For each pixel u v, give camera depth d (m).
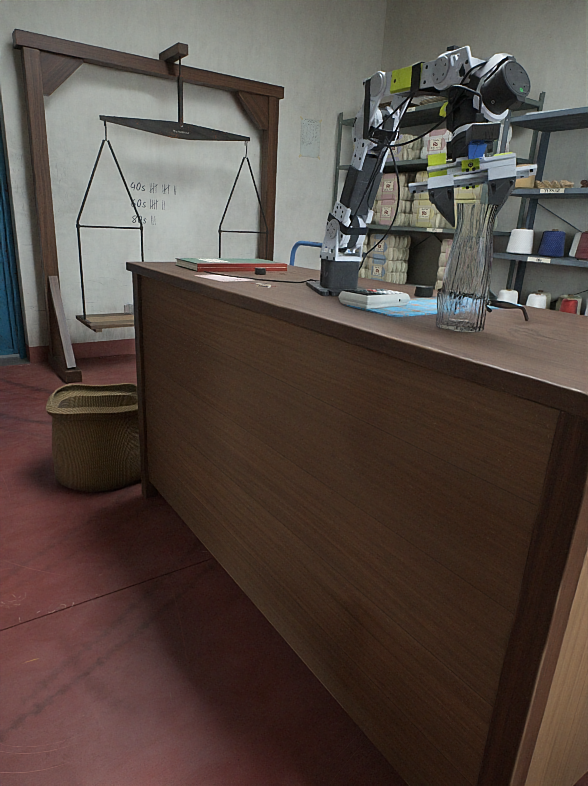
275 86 3.995
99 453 2.026
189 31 3.726
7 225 3.575
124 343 4.105
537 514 0.665
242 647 1.373
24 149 3.376
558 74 3.458
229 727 1.157
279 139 4.348
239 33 3.924
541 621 0.681
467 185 0.895
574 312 3.252
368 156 1.178
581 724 0.907
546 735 0.818
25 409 2.905
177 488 1.787
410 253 4.711
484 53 3.866
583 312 3.536
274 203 4.284
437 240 4.447
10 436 2.556
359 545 0.999
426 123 4.322
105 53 3.308
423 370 0.807
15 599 1.500
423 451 0.830
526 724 0.725
